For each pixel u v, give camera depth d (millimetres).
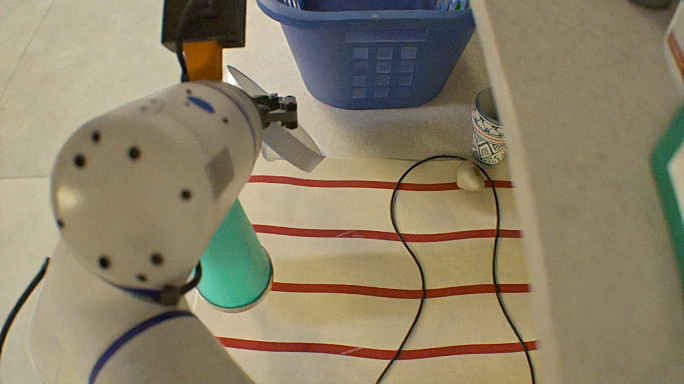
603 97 258
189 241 269
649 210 221
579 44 280
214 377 307
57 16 2502
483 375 650
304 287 720
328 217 776
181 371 301
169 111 281
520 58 272
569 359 187
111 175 257
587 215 220
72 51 2327
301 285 721
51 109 2123
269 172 818
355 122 869
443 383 647
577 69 269
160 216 263
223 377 311
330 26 656
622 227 217
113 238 268
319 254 745
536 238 217
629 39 285
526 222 231
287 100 530
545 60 271
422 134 855
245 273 579
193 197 262
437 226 766
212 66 416
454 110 882
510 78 263
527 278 721
